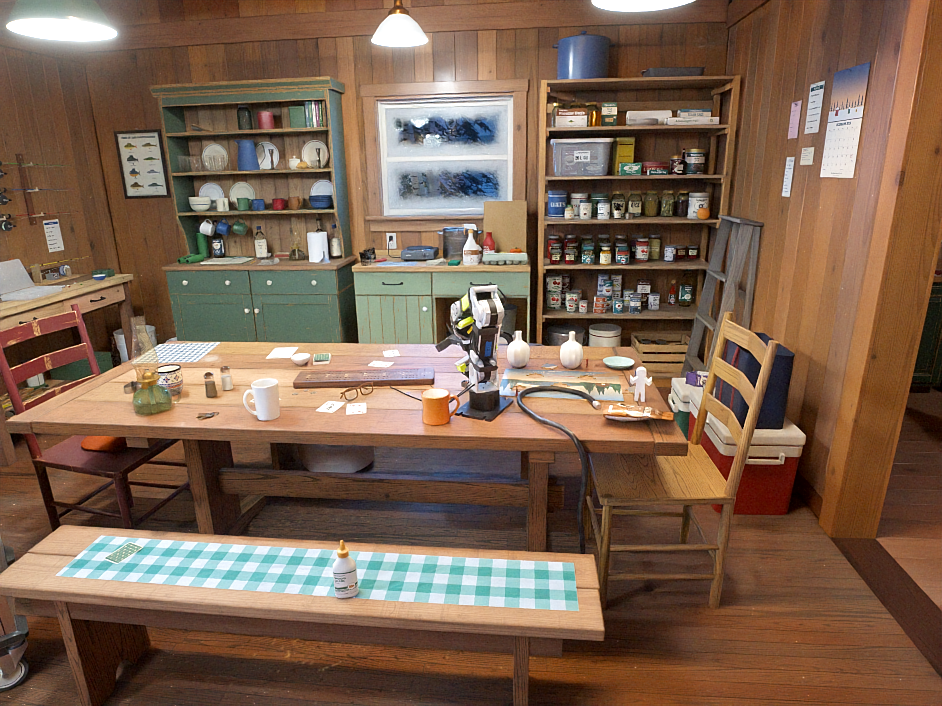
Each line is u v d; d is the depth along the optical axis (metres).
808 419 2.654
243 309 4.186
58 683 1.761
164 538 1.735
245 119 4.237
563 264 3.987
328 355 2.373
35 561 1.631
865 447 2.274
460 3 3.878
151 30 4.107
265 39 4.049
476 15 3.868
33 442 2.220
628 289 4.290
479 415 1.784
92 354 2.513
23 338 2.241
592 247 3.914
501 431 1.694
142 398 1.993
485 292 1.789
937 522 2.482
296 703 1.696
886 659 1.792
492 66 3.975
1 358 2.129
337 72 4.092
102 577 1.563
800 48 2.752
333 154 3.991
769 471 2.504
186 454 2.196
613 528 2.511
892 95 2.038
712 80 3.540
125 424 1.783
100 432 1.798
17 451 3.304
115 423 1.791
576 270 4.330
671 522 2.543
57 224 4.041
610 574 2.016
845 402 2.309
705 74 3.851
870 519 2.363
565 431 1.642
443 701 1.697
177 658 1.859
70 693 1.726
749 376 2.439
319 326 4.164
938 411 3.610
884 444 2.262
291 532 2.524
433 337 4.067
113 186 4.508
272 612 1.453
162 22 4.107
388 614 1.424
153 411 1.880
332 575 1.566
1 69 3.555
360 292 4.006
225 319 4.224
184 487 2.502
